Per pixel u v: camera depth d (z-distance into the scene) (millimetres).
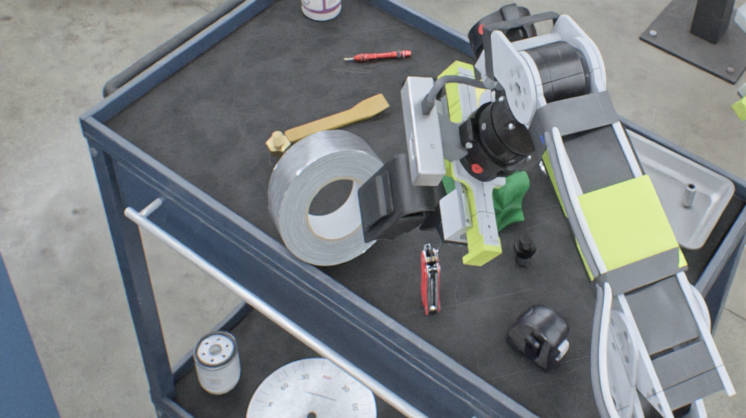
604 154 805
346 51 1530
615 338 765
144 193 1360
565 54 825
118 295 2260
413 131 888
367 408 1794
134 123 1389
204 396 1789
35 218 2397
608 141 811
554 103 796
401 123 1428
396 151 1389
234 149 1368
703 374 745
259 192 1317
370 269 1242
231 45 1520
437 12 3073
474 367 1155
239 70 1482
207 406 1775
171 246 1289
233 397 1791
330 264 1224
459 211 938
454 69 994
